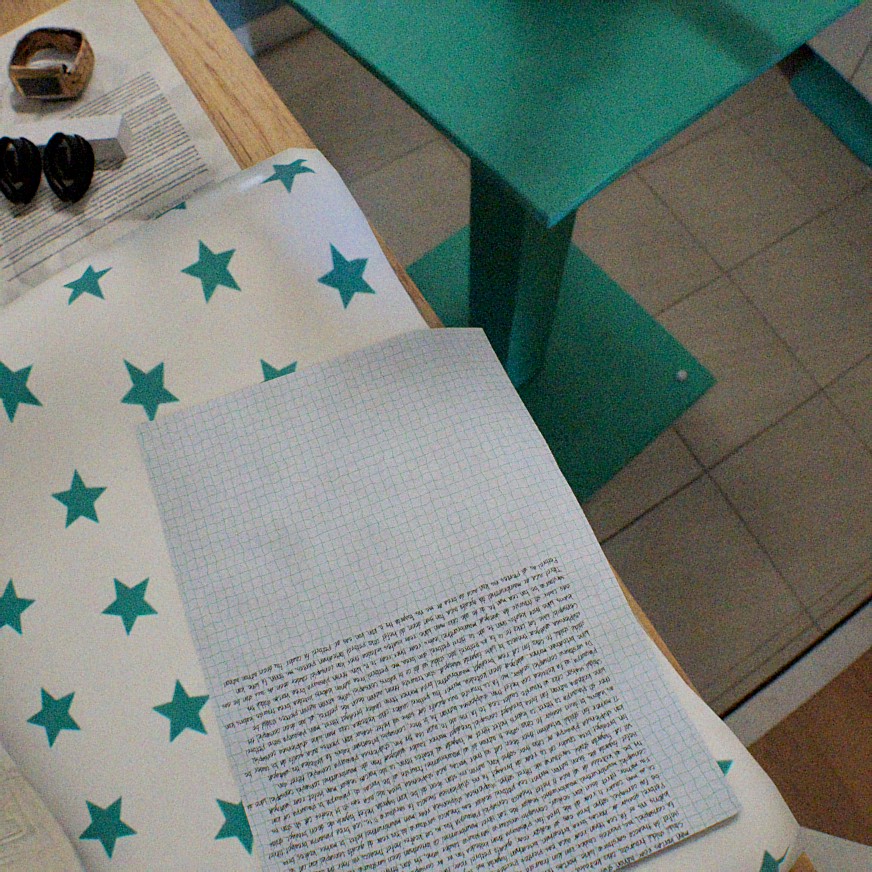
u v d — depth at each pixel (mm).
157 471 405
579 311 1463
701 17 547
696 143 1622
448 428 412
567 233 1016
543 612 374
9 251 501
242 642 375
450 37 545
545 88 523
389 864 323
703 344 1443
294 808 344
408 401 419
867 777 1144
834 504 1318
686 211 1556
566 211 489
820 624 1243
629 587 1284
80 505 399
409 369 425
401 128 1662
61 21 588
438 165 1619
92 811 345
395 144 1646
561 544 388
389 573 385
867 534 1295
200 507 400
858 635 1227
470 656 367
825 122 1626
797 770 1157
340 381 422
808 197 1562
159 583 387
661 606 1270
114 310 397
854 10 1354
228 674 369
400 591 382
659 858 289
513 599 377
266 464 408
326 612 379
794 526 1308
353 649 372
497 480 401
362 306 432
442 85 527
